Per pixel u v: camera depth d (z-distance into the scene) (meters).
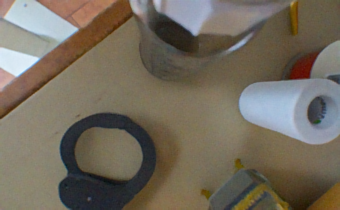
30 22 0.963
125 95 0.179
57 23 0.979
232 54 0.190
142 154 0.173
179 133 0.188
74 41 0.170
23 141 0.171
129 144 0.183
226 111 0.193
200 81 0.188
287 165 0.206
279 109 0.131
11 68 0.965
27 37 0.823
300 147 0.206
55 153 0.175
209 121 0.191
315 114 0.139
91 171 0.180
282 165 0.205
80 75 0.173
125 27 0.176
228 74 0.191
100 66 0.175
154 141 0.186
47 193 0.176
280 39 0.195
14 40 0.769
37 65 0.168
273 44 0.195
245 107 0.180
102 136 0.179
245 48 0.191
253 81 0.195
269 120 0.146
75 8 0.997
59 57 0.170
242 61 0.192
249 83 0.194
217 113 0.192
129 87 0.179
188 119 0.189
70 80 0.172
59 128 0.174
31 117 0.170
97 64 0.174
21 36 0.790
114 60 0.176
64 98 0.173
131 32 0.176
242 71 0.192
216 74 0.189
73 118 0.175
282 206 0.151
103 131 0.179
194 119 0.189
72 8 0.995
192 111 0.189
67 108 0.174
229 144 0.196
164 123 0.186
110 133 0.180
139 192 0.187
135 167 0.185
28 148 0.172
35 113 0.170
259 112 0.157
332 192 0.189
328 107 0.129
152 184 0.188
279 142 0.203
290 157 0.205
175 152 0.189
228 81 0.191
